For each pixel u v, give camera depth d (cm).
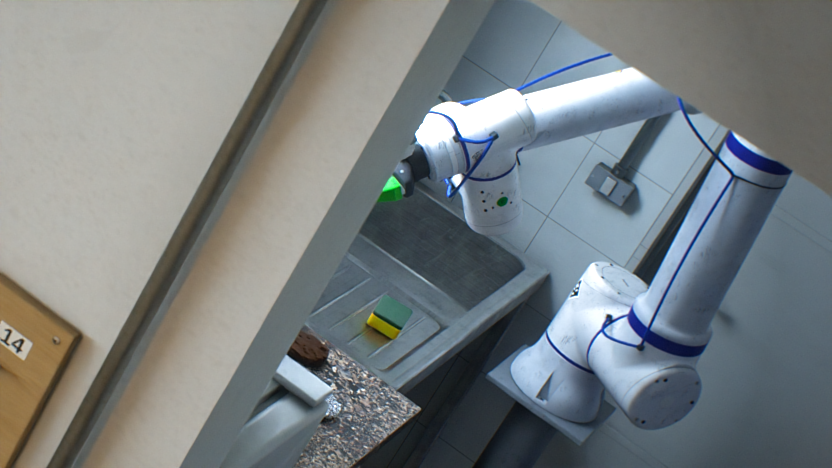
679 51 164.0
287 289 187.3
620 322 391.4
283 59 177.0
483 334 456.3
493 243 444.9
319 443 336.0
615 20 165.9
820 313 432.2
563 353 401.5
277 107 181.6
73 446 196.4
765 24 160.5
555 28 432.9
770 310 437.0
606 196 431.9
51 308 197.5
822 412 436.8
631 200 433.8
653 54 165.1
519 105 337.5
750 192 362.6
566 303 403.5
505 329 448.5
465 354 459.4
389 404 358.3
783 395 439.8
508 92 340.0
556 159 439.3
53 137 193.1
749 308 439.0
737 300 439.8
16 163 195.6
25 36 192.0
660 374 379.9
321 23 177.8
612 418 458.9
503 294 422.5
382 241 455.9
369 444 343.2
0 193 197.3
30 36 191.7
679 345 378.3
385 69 176.0
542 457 468.9
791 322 435.5
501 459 415.6
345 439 341.0
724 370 444.6
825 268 429.6
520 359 409.5
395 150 189.4
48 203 195.0
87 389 197.7
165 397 193.8
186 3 183.4
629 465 459.6
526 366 406.7
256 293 186.8
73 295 196.0
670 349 378.9
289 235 183.9
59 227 195.0
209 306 189.4
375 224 455.9
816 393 436.5
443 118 338.5
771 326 437.7
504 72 440.3
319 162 180.9
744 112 162.7
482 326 408.4
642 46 165.3
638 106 362.3
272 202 183.9
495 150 337.5
